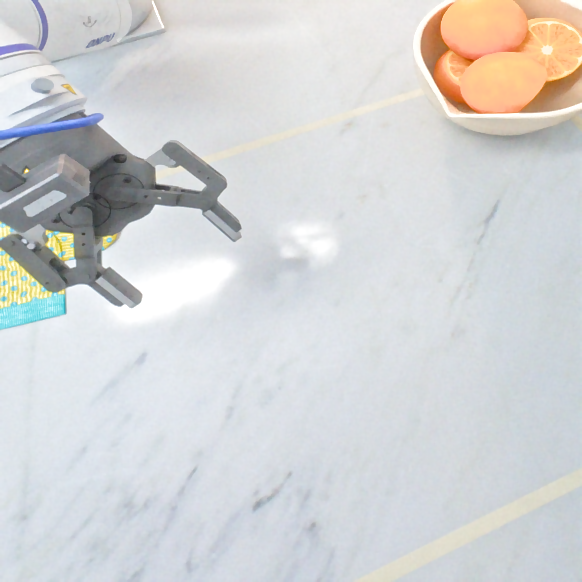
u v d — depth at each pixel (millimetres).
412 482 484
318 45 774
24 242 346
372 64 752
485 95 548
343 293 578
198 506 477
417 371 534
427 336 552
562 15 640
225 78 743
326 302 573
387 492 480
